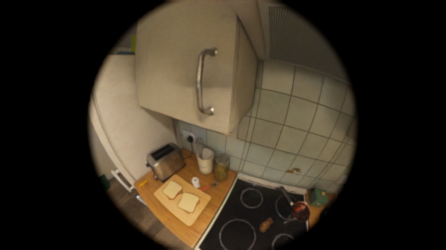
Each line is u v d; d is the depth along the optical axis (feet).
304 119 1.179
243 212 1.295
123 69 0.940
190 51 0.564
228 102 0.597
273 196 1.555
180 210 1.170
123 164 1.261
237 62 0.531
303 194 1.424
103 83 0.703
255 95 1.437
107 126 0.913
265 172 1.871
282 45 0.534
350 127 0.733
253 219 1.145
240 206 1.418
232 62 0.487
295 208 1.164
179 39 0.555
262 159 1.791
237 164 2.137
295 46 0.470
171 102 0.852
